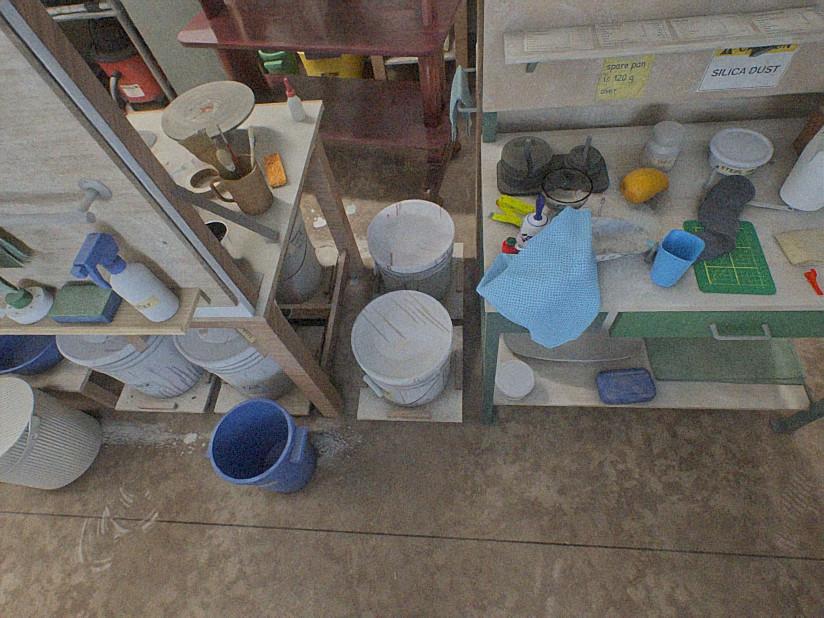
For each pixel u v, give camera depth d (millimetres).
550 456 1487
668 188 997
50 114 529
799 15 813
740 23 819
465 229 2042
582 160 992
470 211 2096
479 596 1305
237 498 1526
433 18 1574
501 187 1039
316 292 1828
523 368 1406
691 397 1380
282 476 1330
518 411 1577
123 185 623
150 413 1730
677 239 829
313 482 1526
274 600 1356
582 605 1267
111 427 1717
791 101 1055
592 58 929
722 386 1387
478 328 1767
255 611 1347
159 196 673
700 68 933
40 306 827
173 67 2431
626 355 1396
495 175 1078
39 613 1408
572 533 1363
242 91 1202
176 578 1417
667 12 848
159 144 1327
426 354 1323
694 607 1238
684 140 1070
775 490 1364
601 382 1388
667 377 1409
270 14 1724
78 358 1332
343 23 1626
